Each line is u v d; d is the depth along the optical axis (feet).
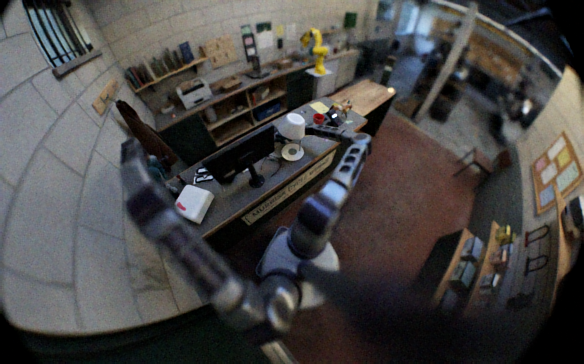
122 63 4.324
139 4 3.369
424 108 7.740
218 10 5.249
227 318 0.966
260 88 8.722
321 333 3.455
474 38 9.964
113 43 3.650
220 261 1.262
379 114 7.124
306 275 1.131
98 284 0.855
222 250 4.515
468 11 2.968
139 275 1.443
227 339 2.285
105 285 0.922
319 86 8.186
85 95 1.871
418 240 4.710
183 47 5.172
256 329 0.994
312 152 4.038
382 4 10.462
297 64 8.196
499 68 8.920
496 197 3.572
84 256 0.887
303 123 3.113
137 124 3.126
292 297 1.420
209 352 1.660
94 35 2.548
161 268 1.916
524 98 4.293
